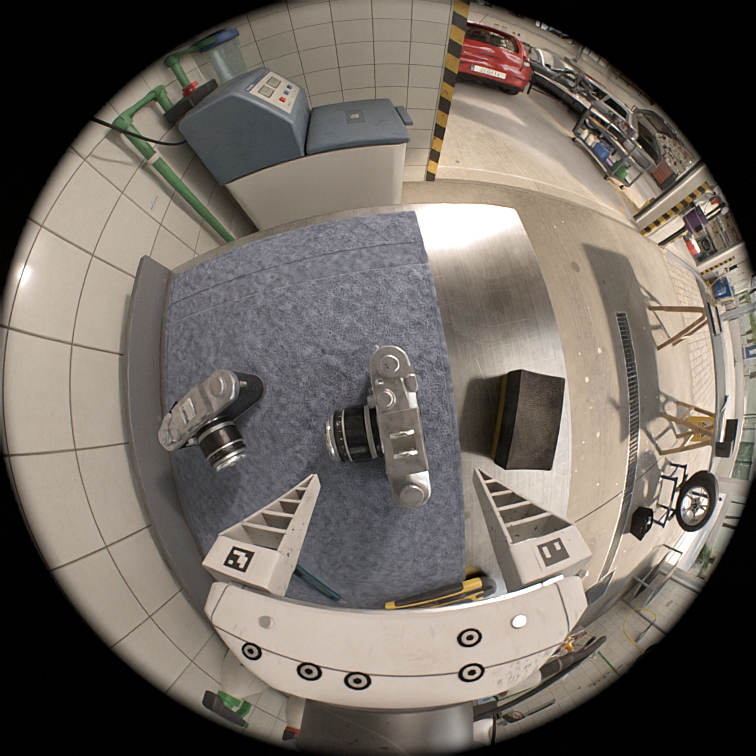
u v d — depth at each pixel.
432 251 0.279
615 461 1.096
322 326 0.268
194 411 0.184
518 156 1.311
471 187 1.264
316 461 0.257
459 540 0.245
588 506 1.077
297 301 0.272
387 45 0.253
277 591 0.072
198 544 0.249
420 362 0.264
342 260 0.275
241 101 0.182
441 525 0.248
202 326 0.272
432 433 0.257
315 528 0.249
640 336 1.165
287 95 0.266
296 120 0.306
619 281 1.204
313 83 0.447
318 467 0.256
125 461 0.219
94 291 0.164
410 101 0.622
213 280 0.277
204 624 0.194
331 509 0.251
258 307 0.272
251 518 0.107
